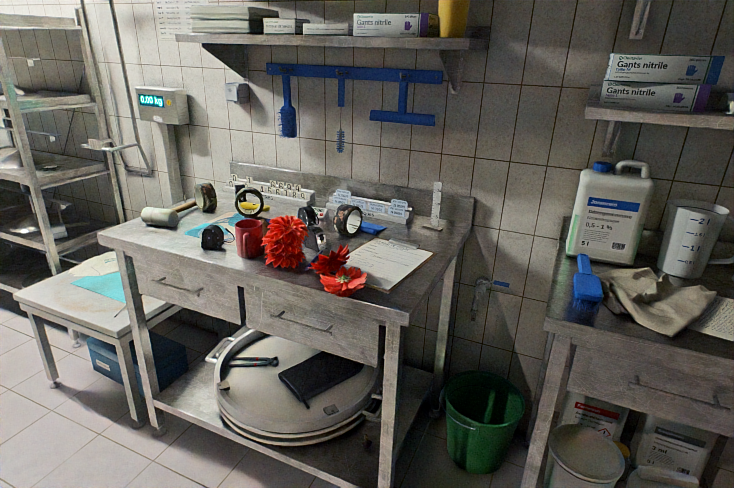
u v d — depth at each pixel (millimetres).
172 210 1573
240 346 1980
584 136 1448
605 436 1433
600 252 1389
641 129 1378
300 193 1841
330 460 1553
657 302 1152
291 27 1501
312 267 1249
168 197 2336
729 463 1614
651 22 1280
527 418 1898
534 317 1730
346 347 1301
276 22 1522
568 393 1574
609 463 1341
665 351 1026
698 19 1236
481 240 1712
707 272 1359
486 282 1696
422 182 1730
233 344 1934
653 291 1186
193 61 1978
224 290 1432
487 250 1716
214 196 1713
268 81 1857
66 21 2092
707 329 1077
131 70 2144
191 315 2495
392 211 1700
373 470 1520
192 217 1681
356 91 1714
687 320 1079
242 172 2047
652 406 1130
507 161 1573
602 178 1320
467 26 1474
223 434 1679
